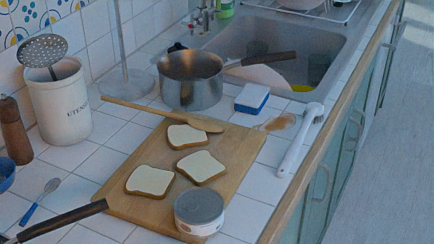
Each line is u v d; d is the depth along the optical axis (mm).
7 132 910
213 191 818
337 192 1779
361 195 2152
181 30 1475
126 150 999
